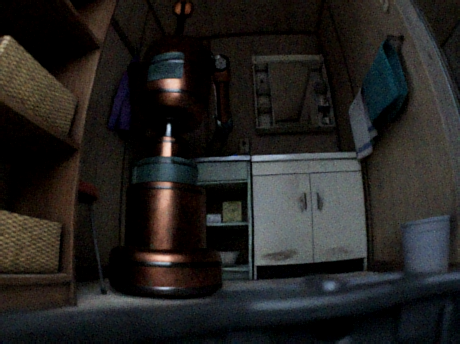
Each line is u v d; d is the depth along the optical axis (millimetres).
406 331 201
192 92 1303
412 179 1055
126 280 1002
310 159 1823
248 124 2430
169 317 173
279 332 228
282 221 1726
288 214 1732
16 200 808
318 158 1776
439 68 830
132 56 1954
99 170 1527
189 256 1052
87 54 917
